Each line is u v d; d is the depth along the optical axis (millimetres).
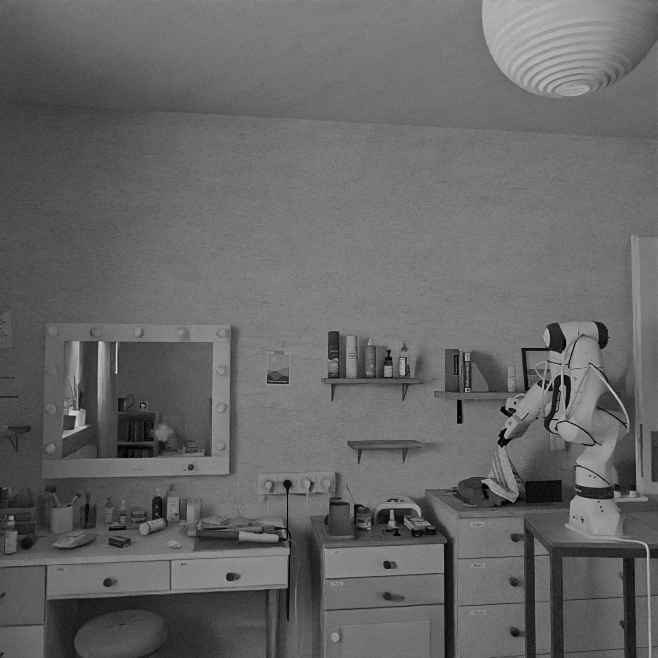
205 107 2802
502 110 2827
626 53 1355
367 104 2765
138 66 2412
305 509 2851
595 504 2083
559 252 3087
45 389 2675
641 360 2917
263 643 2796
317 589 2622
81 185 2780
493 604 2500
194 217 2843
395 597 2448
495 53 1480
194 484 2787
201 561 2293
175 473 2734
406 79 2518
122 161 2810
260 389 2848
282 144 2917
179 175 2843
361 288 2937
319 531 2569
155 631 2365
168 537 2477
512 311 3038
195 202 2847
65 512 2538
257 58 2345
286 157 2917
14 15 2056
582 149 3131
